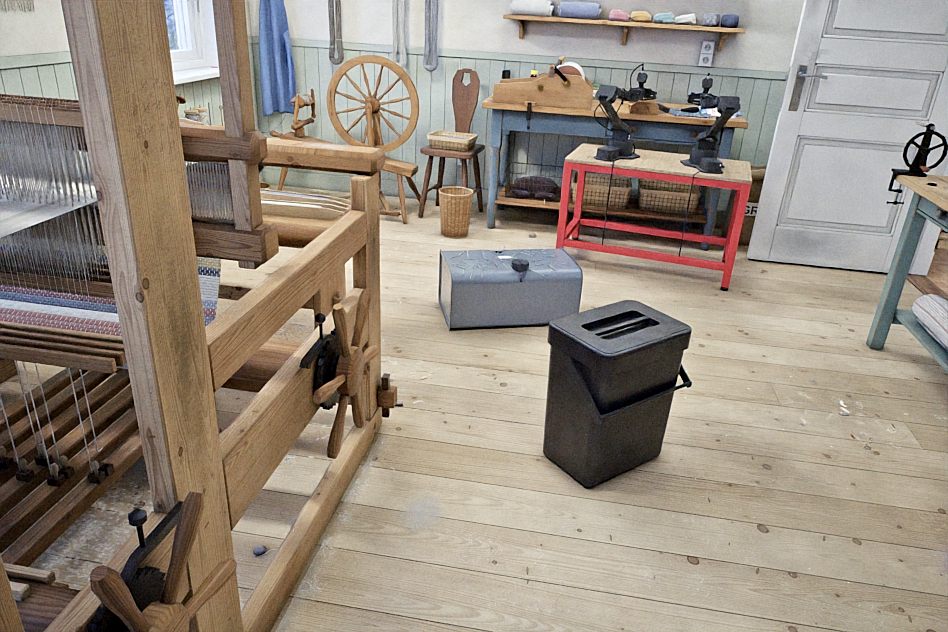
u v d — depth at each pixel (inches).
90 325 66.75
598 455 77.08
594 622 62.28
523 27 166.62
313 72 179.70
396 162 170.92
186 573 44.22
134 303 36.65
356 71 177.80
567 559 69.16
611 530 73.33
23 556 54.71
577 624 61.98
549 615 62.72
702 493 79.76
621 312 81.10
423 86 176.57
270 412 54.21
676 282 141.12
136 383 38.82
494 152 159.60
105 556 66.31
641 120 151.96
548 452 83.38
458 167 183.58
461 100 171.28
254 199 54.59
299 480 78.07
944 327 100.46
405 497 76.39
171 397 40.18
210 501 46.26
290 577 62.76
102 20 31.13
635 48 164.89
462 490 77.99
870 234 149.48
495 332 115.46
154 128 35.73
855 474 84.67
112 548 67.29
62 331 58.31
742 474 83.46
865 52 135.62
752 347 115.44
